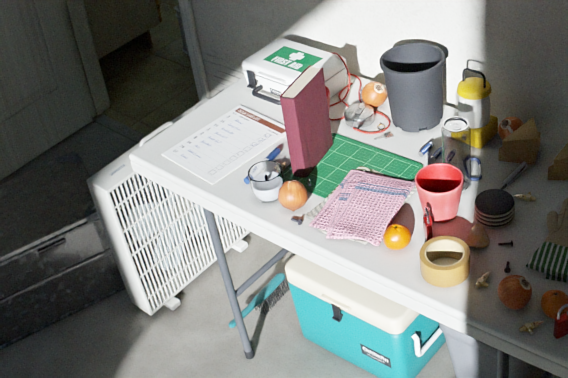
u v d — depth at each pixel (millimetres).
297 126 1863
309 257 1794
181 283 2642
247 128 2122
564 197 1884
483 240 1762
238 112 2185
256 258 2805
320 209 1856
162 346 2471
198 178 1957
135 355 2437
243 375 2387
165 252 2593
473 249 1748
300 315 2437
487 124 2037
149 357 2432
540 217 1828
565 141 2098
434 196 1752
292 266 2340
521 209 1852
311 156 1953
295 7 2385
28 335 2477
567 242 1722
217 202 1898
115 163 2351
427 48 2102
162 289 2633
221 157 2019
